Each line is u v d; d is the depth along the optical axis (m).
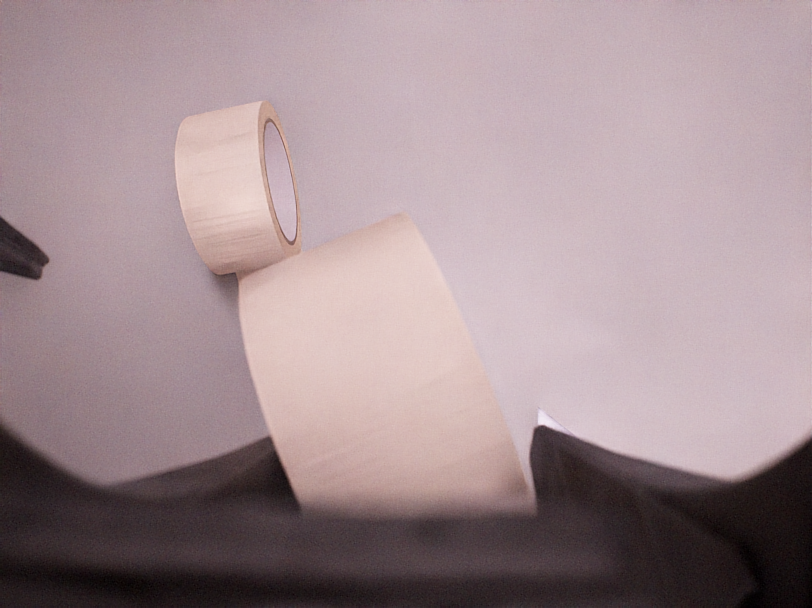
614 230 0.360
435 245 0.366
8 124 0.410
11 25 0.432
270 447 0.116
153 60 0.411
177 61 0.409
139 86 0.407
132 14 0.423
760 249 0.352
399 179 0.377
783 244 0.351
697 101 0.376
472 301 0.357
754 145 0.367
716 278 0.350
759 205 0.358
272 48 0.405
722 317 0.344
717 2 0.392
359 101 0.391
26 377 0.366
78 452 0.353
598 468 0.095
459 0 0.404
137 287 0.374
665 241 0.357
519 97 0.384
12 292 0.380
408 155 0.380
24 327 0.373
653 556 0.074
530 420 0.340
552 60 0.389
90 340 0.368
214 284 0.370
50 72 0.417
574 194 0.367
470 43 0.396
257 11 0.414
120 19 0.423
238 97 0.399
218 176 0.293
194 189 0.294
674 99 0.377
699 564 0.062
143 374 0.361
